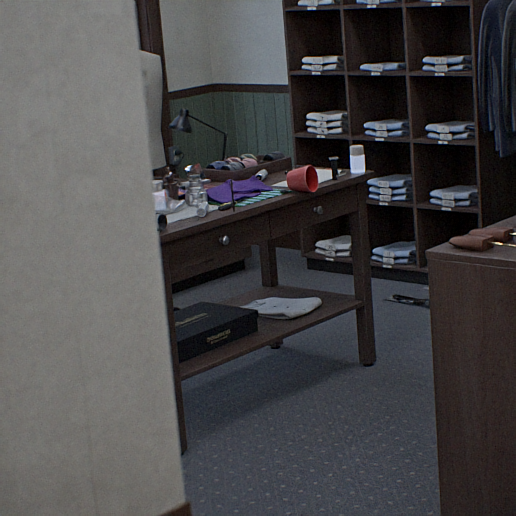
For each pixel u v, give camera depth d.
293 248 8.140
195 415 5.453
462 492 4.179
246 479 4.772
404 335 6.272
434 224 7.121
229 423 5.332
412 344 6.130
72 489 1.988
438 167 7.095
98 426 2.014
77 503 1.999
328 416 5.318
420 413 5.267
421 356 5.951
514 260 3.856
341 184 5.539
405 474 4.700
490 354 3.987
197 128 8.218
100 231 1.978
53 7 1.872
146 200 2.041
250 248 7.672
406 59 6.805
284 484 4.702
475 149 7.123
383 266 7.211
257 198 5.302
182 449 5.035
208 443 5.140
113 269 2.005
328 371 5.855
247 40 8.017
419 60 6.872
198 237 4.990
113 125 1.976
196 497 4.655
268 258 6.110
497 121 6.444
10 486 1.901
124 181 2.004
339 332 6.402
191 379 5.901
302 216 5.426
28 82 1.853
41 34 1.862
